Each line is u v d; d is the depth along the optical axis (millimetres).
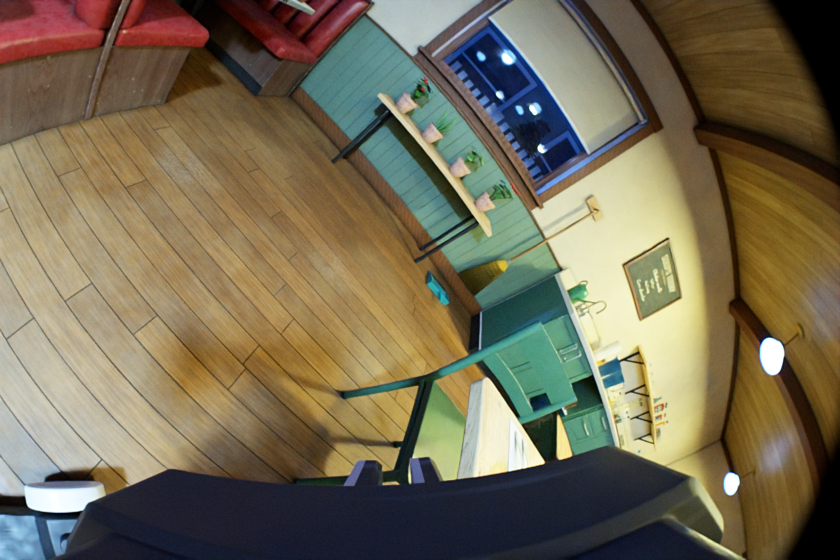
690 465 2041
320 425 1116
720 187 1062
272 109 1973
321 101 2227
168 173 1135
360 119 2200
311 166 1945
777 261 575
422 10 1557
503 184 2031
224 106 1608
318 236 1645
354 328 1506
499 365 859
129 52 812
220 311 1052
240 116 1669
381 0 1605
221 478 50
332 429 1143
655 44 892
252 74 1820
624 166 1515
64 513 379
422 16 1584
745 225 908
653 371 2084
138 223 957
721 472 1453
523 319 2094
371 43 1830
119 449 632
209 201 1231
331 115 2265
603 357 2097
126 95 1010
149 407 744
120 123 1043
